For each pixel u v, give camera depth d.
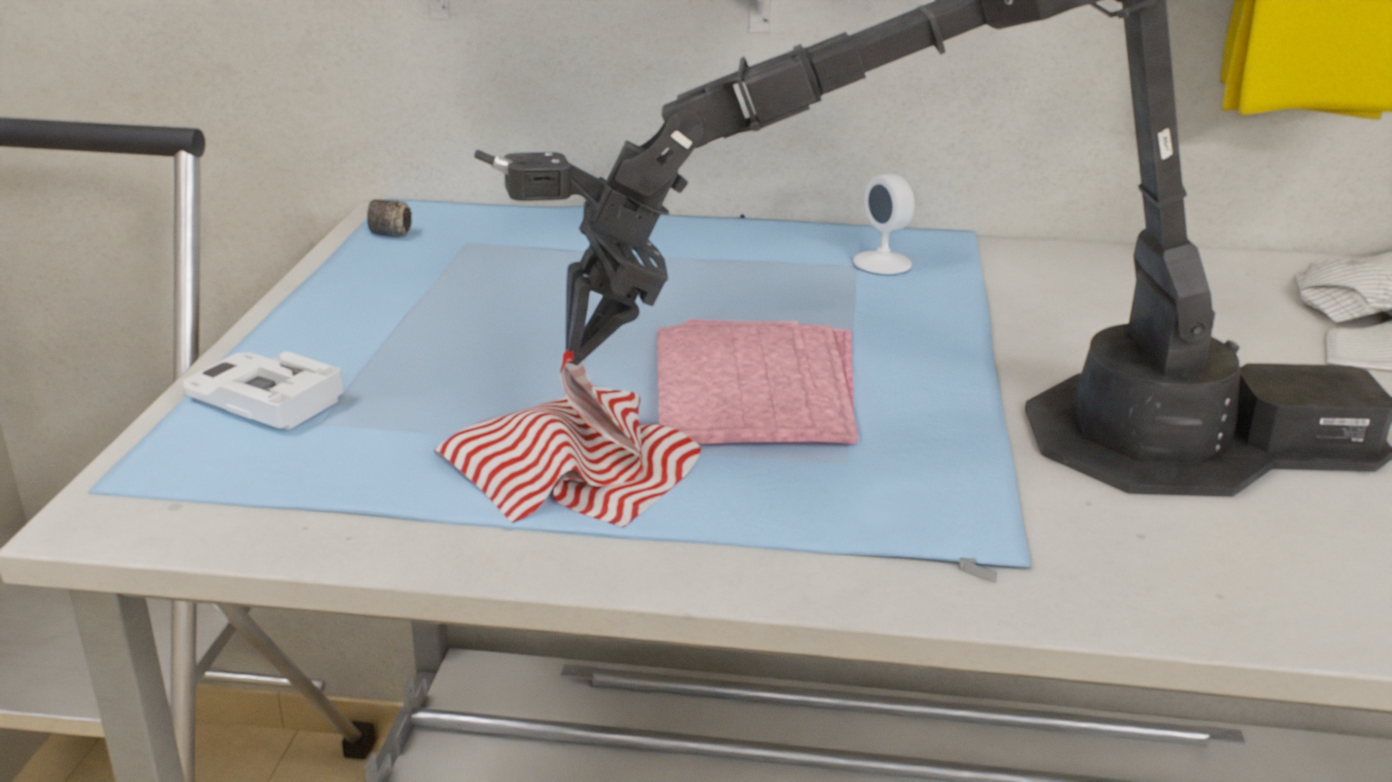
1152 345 1.164
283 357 1.265
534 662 1.994
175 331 1.489
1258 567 1.042
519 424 1.134
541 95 1.654
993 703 1.925
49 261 1.854
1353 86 1.376
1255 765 1.823
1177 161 1.080
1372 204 1.583
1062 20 1.534
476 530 1.076
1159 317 1.149
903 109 1.603
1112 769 1.813
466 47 1.639
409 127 1.696
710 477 1.146
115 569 1.034
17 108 1.756
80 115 1.748
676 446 1.165
